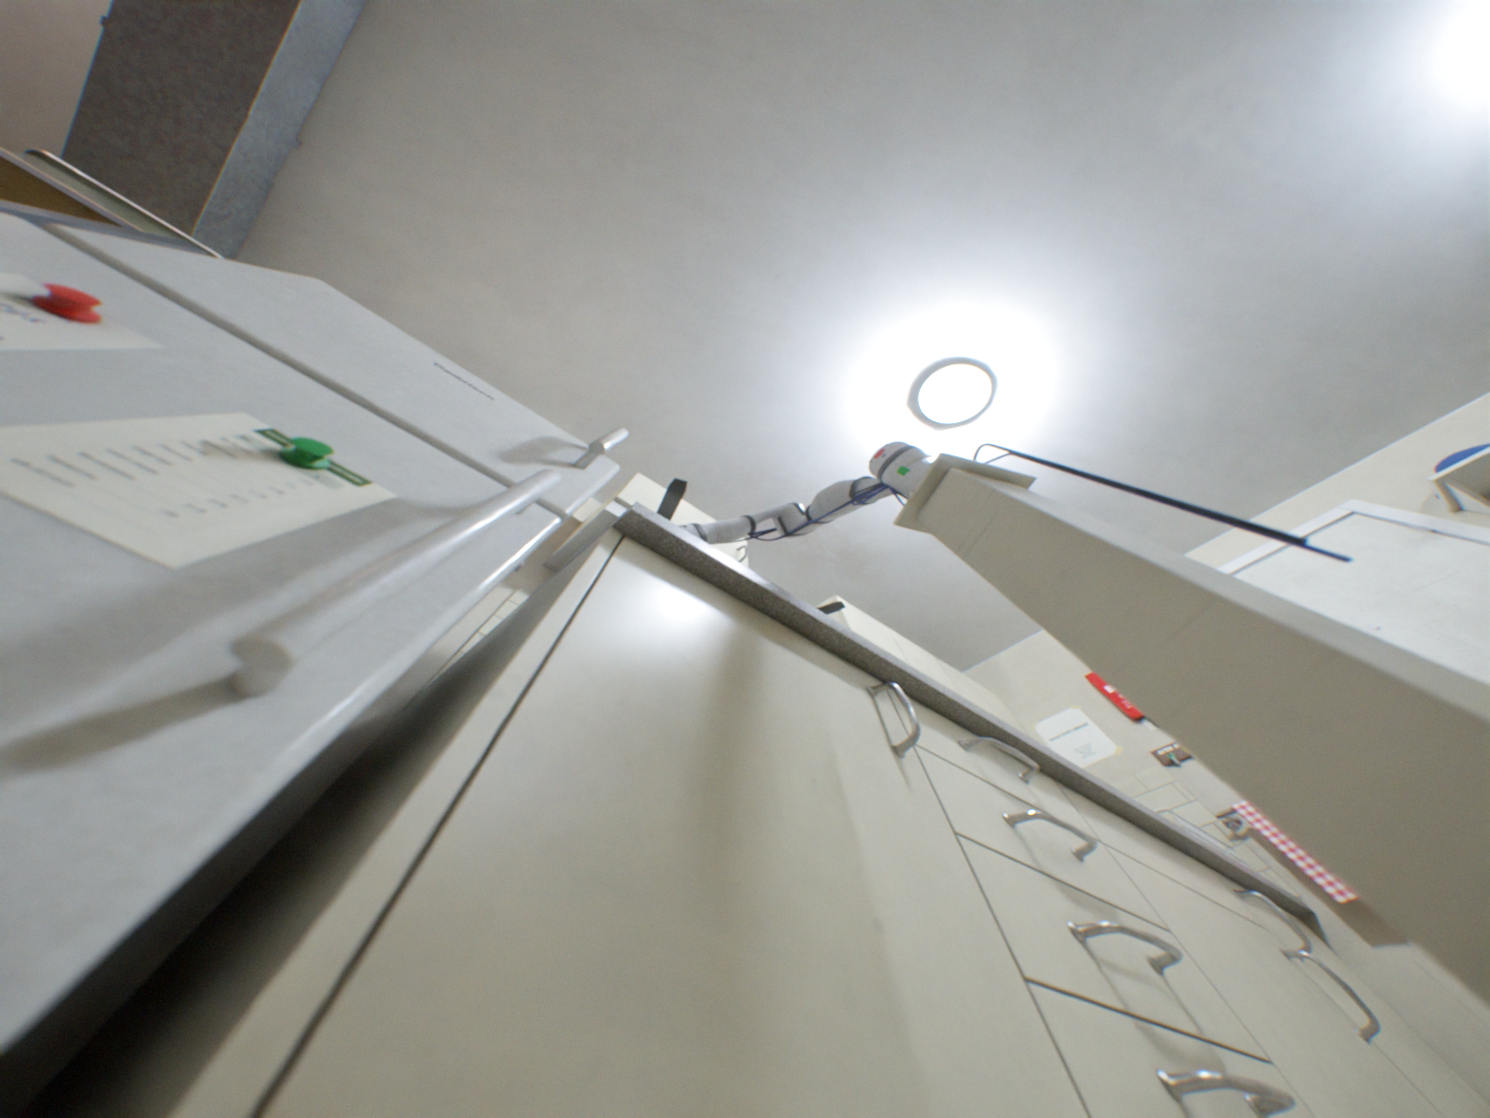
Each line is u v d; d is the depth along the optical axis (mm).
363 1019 172
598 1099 192
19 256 356
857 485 1059
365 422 457
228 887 552
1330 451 2018
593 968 227
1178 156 1500
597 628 440
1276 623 262
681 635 520
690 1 1310
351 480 379
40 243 381
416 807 236
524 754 294
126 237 915
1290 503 2114
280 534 299
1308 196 1558
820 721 554
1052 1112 318
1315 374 1852
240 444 339
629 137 1457
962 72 1392
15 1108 388
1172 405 1907
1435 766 196
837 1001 288
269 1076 151
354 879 201
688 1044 225
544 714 327
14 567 205
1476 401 1906
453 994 191
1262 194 1553
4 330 296
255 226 1559
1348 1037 777
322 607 213
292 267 1620
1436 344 1801
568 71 1379
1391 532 1782
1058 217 1578
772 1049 246
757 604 710
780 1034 254
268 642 188
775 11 1323
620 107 1421
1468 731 192
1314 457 2031
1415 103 1442
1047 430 1953
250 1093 147
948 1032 319
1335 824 216
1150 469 2049
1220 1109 428
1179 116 1450
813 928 320
